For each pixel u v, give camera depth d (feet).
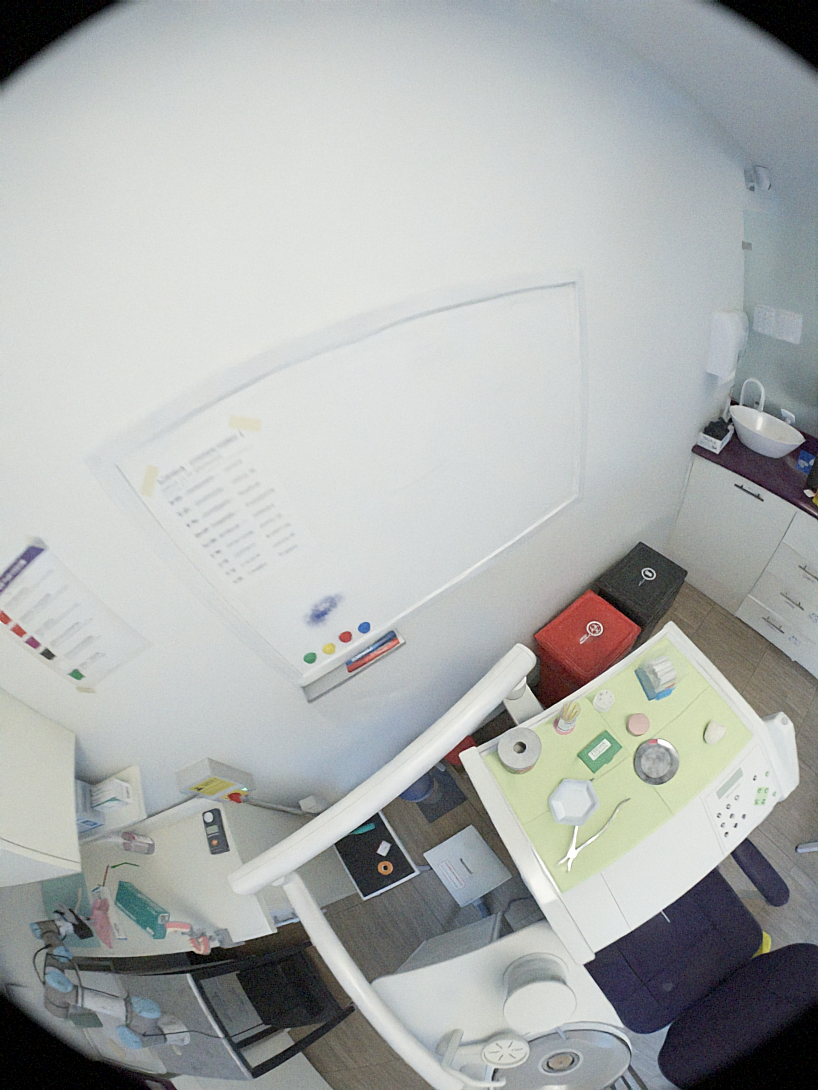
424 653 3.147
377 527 2.069
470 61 0.691
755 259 2.821
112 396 1.025
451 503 2.288
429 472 2.062
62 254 0.592
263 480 1.557
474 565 2.771
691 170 1.671
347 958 1.182
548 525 3.030
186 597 1.651
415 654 3.076
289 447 1.547
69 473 1.042
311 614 2.135
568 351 2.131
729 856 2.424
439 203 1.242
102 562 1.297
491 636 3.694
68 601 1.246
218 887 1.929
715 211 2.166
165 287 0.929
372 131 0.883
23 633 1.118
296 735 2.818
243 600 1.818
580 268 1.766
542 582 3.689
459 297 1.532
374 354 1.520
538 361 2.045
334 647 2.375
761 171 1.768
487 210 1.358
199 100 0.465
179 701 1.938
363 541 2.066
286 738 2.766
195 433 1.278
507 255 1.569
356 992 0.940
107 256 0.718
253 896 1.885
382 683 3.054
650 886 1.073
